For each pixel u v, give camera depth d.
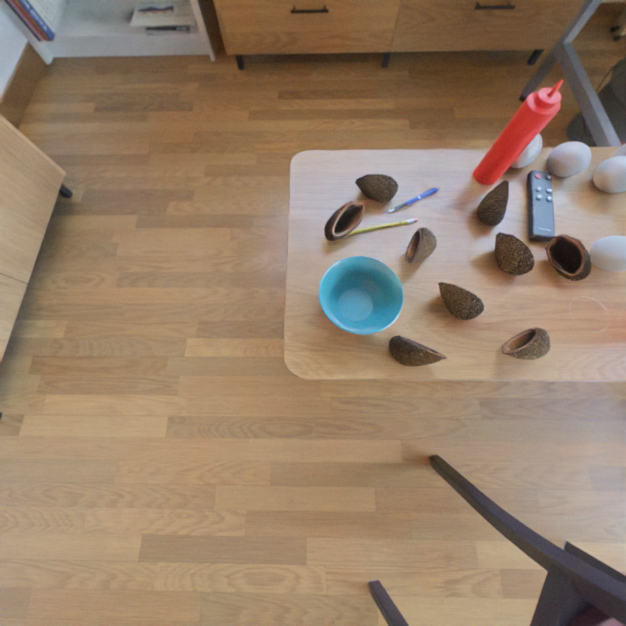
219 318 0.946
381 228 0.558
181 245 1.036
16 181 0.874
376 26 1.132
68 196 1.098
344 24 1.127
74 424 0.852
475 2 1.060
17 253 0.877
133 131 1.214
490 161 0.539
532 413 0.837
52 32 1.253
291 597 0.714
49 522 0.775
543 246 0.539
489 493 0.776
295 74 1.304
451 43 1.186
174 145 1.185
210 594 0.719
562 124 1.180
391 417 0.841
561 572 0.385
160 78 1.313
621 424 0.823
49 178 0.983
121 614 0.710
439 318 0.499
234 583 0.725
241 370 0.892
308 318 0.504
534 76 1.141
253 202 1.088
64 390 0.883
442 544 0.742
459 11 1.085
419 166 0.604
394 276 0.456
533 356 0.436
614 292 0.508
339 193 0.586
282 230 1.047
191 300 0.968
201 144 1.184
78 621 0.708
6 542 0.762
